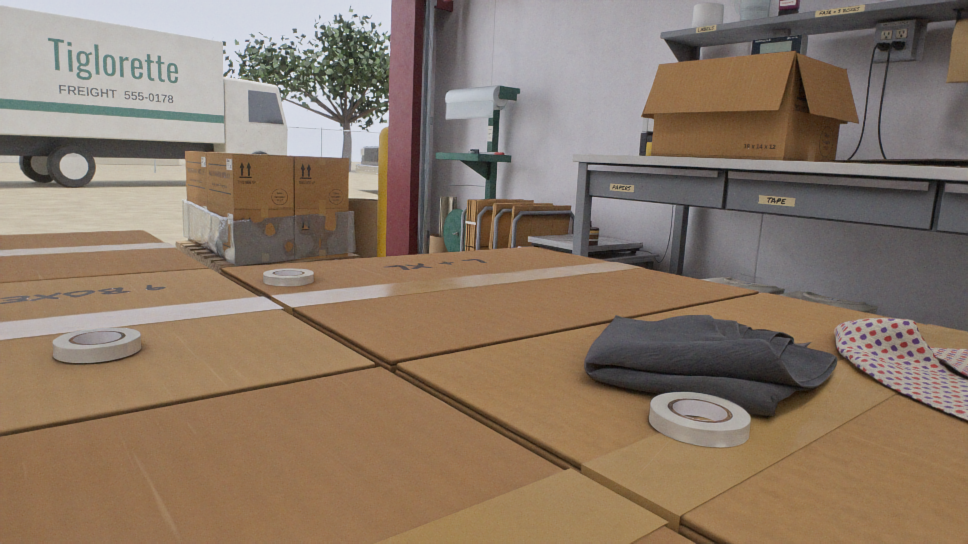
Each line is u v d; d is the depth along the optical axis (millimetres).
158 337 405
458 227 3711
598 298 589
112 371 340
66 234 845
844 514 228
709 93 1862
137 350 372
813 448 284
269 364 365
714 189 1938
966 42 1777
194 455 251
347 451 262
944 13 1897
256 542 197
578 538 207
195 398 313
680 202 2039
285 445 265
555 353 412
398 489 234
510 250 882
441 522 213
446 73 4207
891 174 1520
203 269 642
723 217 2704
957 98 1998
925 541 212
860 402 343
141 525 202
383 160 4496
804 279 2449
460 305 536
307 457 255
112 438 262
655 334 397
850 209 1630
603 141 3195
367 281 619
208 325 439
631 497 240
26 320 426
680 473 255
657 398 315
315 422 289
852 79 2248
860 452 281
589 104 3248
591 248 2713
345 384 339
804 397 348
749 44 2545
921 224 1502
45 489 219
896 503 237
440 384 346
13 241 766
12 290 512
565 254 868
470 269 714
